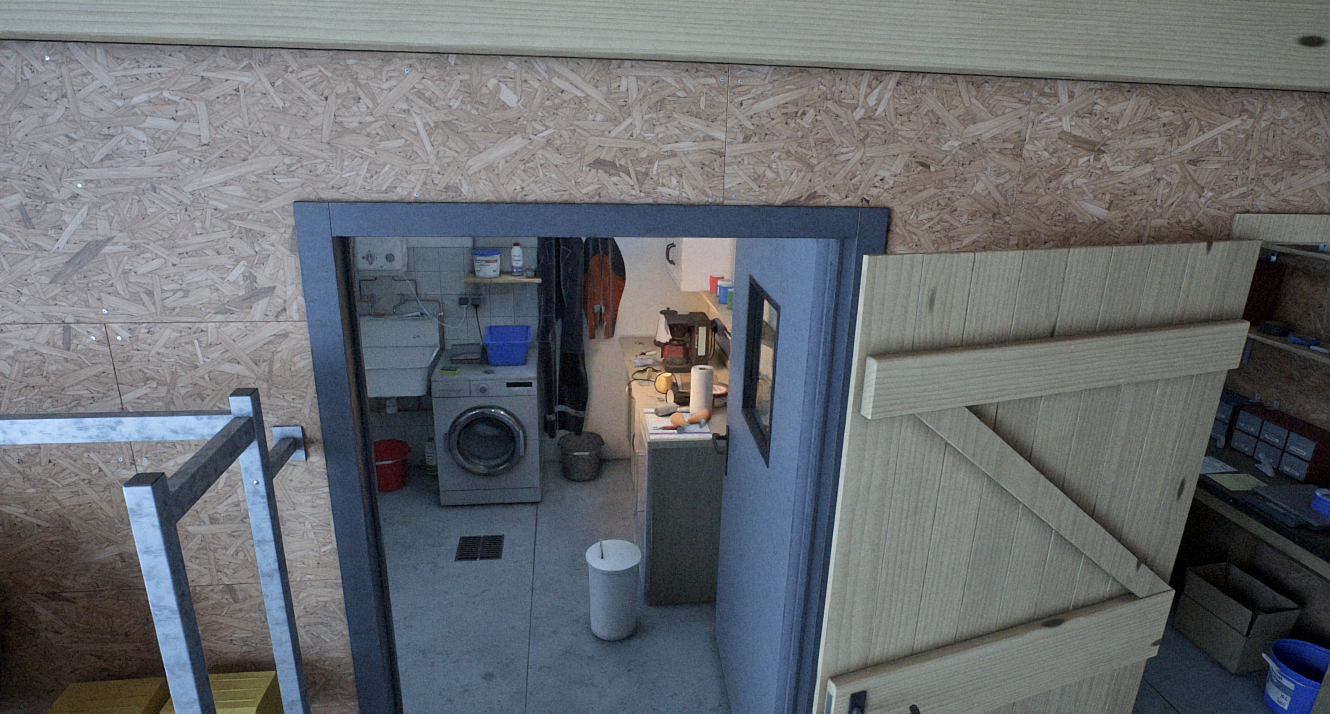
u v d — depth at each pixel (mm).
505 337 4693
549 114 1446
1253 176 1705
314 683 1761
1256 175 1706
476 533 4187
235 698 1582
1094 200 1666
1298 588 3325
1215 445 3519
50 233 1383
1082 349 1543
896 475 1506
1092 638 1874
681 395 3732
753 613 2513
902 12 1326
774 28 1304
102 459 1526
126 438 1344
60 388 1471
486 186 1471
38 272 1400
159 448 1536
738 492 2801
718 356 4546
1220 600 3259
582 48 1270
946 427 1478
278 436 1558
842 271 1688
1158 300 1631
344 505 1620
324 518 1636
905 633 1661
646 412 3646
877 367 1364
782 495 2112
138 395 1497
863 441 1448
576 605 3593
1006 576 1729
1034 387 1525
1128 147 1638
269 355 1510
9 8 1133
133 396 1496
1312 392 3256
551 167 1477
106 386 1483
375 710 1794
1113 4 1375
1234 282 1706
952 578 1661
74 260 1403
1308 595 3278
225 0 1172
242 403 1347
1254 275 3340
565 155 1474
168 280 1438
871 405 1387
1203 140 1659
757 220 1557
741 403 2721
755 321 2620
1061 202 1655
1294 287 3333
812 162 1548
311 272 1461
